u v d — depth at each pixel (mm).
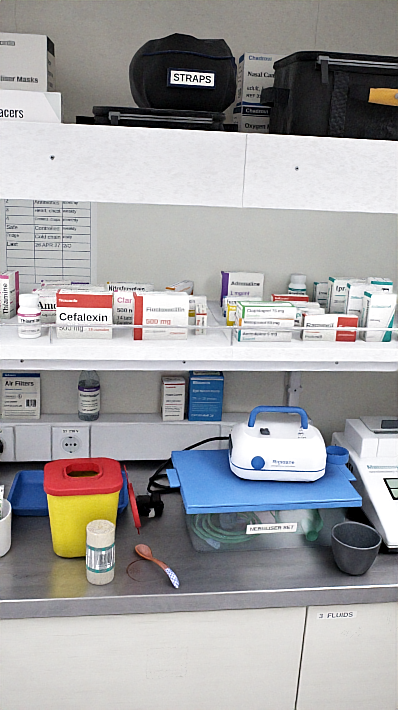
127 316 1298
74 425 1553
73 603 1130
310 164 1125
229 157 1105
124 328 1294
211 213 1502
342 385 1674
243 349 1209
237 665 1231
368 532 1255
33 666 1176
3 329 1247
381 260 1585
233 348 1206
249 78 1342
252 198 1130
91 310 1199
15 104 1070
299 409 1324
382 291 1289
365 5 1417
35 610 1125
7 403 1551
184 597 1154
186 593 1154
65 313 1196
